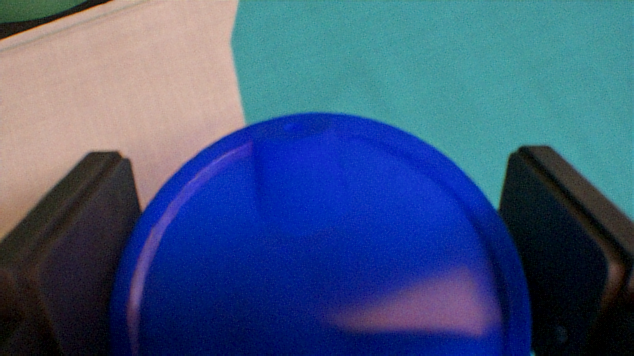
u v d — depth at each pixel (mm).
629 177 186
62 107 194
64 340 69
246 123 192
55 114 193
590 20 204
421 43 201
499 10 206
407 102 194
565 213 75
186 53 200
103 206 83
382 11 205
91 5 565
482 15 205
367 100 194
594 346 69
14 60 199
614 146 189
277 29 203
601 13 205
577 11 205
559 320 77
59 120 192
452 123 192
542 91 195
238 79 197
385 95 195
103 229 83
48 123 192
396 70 198
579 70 198
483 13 205
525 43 201
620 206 183
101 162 88
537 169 87
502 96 195
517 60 199
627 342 63
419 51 200
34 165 187
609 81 197
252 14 205
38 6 199
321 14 205
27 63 199
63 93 195
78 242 74
